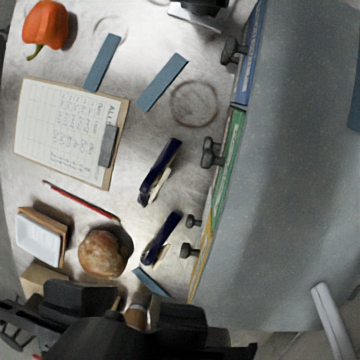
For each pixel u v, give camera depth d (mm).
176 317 128
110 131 365
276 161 185
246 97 187
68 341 82
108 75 348
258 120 177
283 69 161
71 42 335
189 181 386
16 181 437
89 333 90
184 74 334
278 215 199
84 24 323
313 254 207
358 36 137
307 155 179
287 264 214
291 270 216
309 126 172
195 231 413
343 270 209
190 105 348
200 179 382
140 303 494
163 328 116
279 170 187
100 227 438
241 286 229
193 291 259
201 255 262
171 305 132
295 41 151
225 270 225
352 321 249
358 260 203
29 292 463
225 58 279
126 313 465
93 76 345
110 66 343
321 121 168
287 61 158
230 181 202
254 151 185
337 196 186
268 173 189
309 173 184
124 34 324
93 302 149
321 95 162
